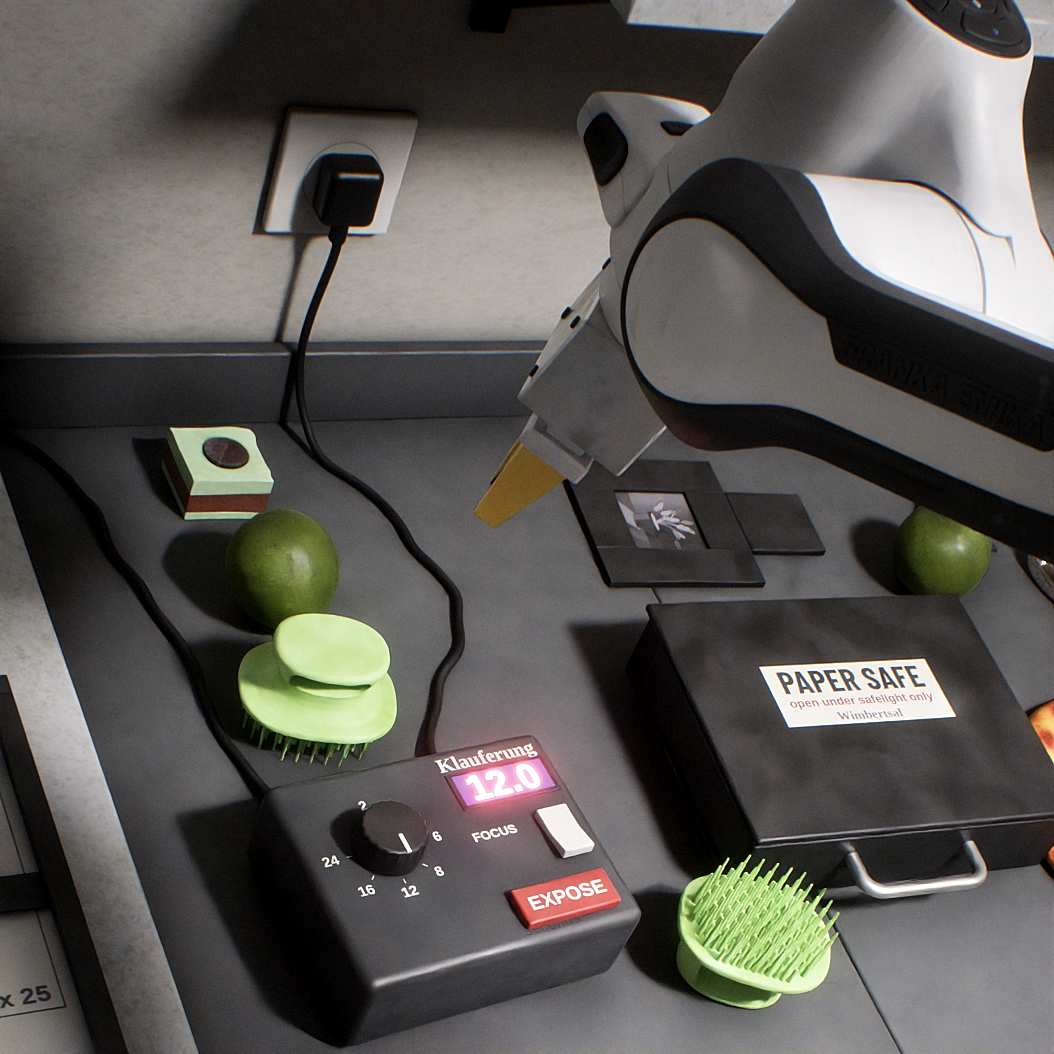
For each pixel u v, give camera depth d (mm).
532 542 1343
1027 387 606
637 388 867
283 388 1308
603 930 1082
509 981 1078
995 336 616
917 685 1278
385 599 1267
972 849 1236
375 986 1009
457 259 1292
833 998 1188
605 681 1286
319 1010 1068
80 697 1142
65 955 990
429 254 1279
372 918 1031
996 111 714
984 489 626
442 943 1036
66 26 1052
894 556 1413
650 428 882
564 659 1286
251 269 1235
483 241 1287
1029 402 606
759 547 1406
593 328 851
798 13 734
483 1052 1085
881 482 654
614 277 848
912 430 638
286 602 1174
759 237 660
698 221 674
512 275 1321
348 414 1351
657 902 1189
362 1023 1034
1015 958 1255
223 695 1177
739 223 664
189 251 1206
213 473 1235
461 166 1229
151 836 1100
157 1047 994
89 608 1184
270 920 1092
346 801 1072
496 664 1264
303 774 1161
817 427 661
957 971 1233
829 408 658
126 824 1100
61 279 1188
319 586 1180
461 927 1046
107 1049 954
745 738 1199
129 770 1123
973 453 625
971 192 716
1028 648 1445
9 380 1217
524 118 1216
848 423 654
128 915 1035
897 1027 1190
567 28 1172
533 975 1087
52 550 1202
